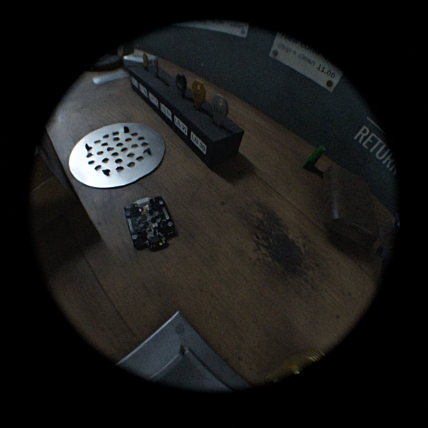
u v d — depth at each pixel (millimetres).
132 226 133
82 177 152
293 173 201
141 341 96
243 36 210
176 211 150
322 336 111
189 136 183
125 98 239
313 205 179
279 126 256
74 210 135
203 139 164
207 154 172
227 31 219
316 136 229
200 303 115
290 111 236
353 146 199
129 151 178
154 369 77
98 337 92
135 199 150
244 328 110
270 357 101
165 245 133
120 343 93
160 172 171
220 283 124
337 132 205
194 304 114
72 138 180
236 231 149
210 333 106
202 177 176
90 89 247
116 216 139
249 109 270
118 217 139
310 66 179
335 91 177
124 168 165
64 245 119
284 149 225
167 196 157
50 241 117
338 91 174
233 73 264
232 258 135
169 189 162
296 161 215
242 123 242
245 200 168
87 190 147
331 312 122
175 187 164
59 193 117
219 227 148
